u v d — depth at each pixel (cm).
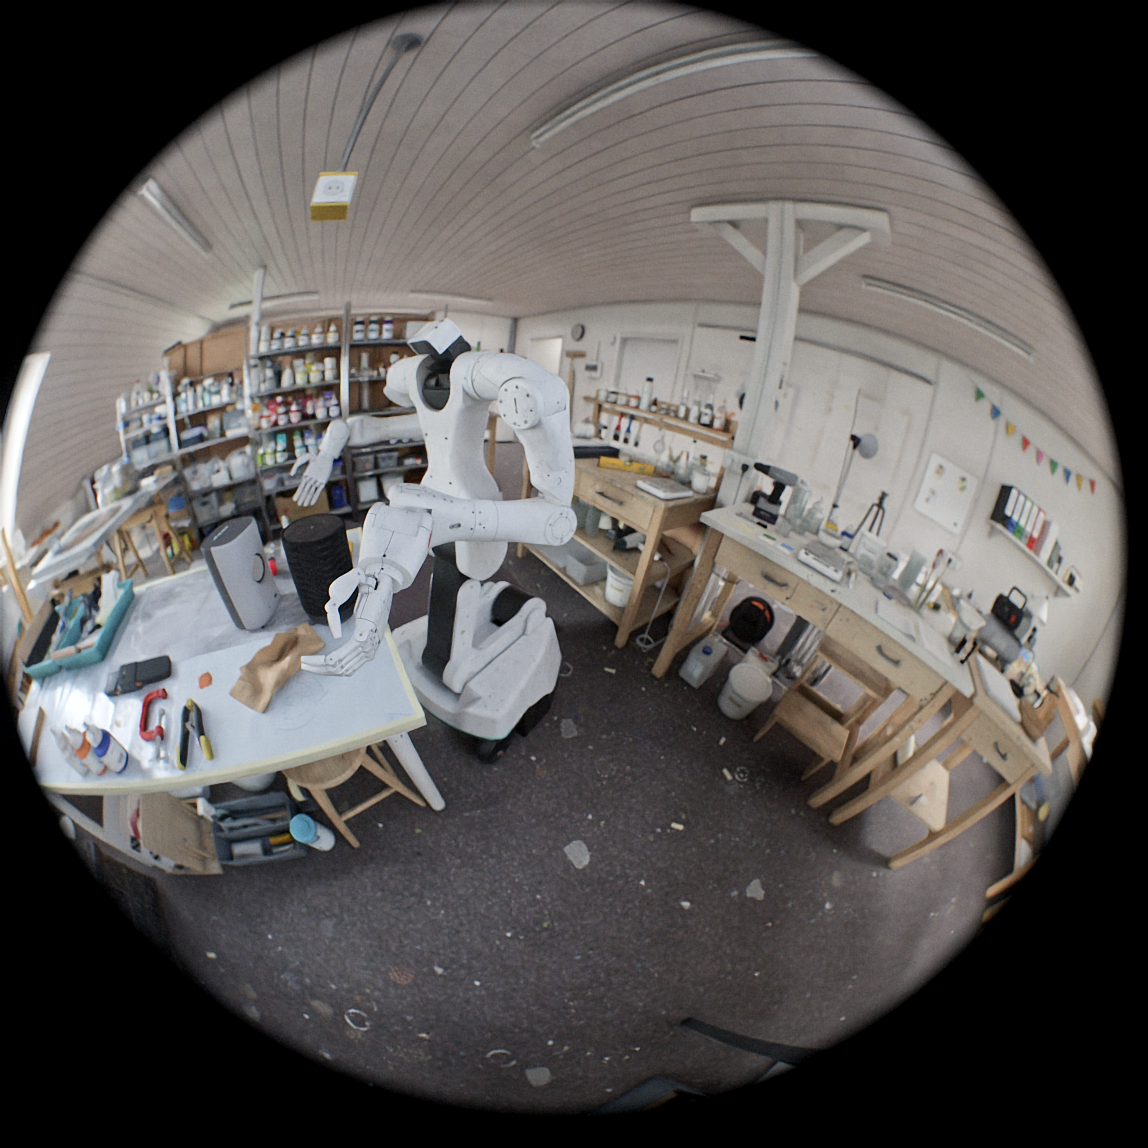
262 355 138.7
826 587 77.5
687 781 102.7
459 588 85.0
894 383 138.5
